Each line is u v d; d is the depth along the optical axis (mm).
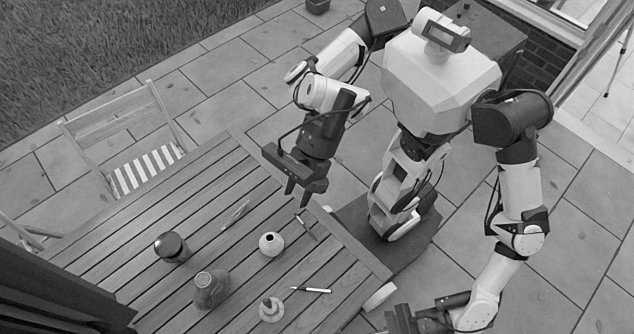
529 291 1888
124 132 2405
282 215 1300
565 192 2238
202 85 2657
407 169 1236
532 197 768
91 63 2776
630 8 1320
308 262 1208
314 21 3114
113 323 934
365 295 1152
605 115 2626
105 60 2796
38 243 1492
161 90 2624
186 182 1369
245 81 2688
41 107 2483
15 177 2186
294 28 3051
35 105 2525
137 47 2889
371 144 2399
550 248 2026
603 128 2552
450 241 2041
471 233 2071
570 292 1885
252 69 2761
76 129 1469
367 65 2819
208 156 1429
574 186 2264
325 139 706
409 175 1236
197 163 1409
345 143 2397
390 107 2584
